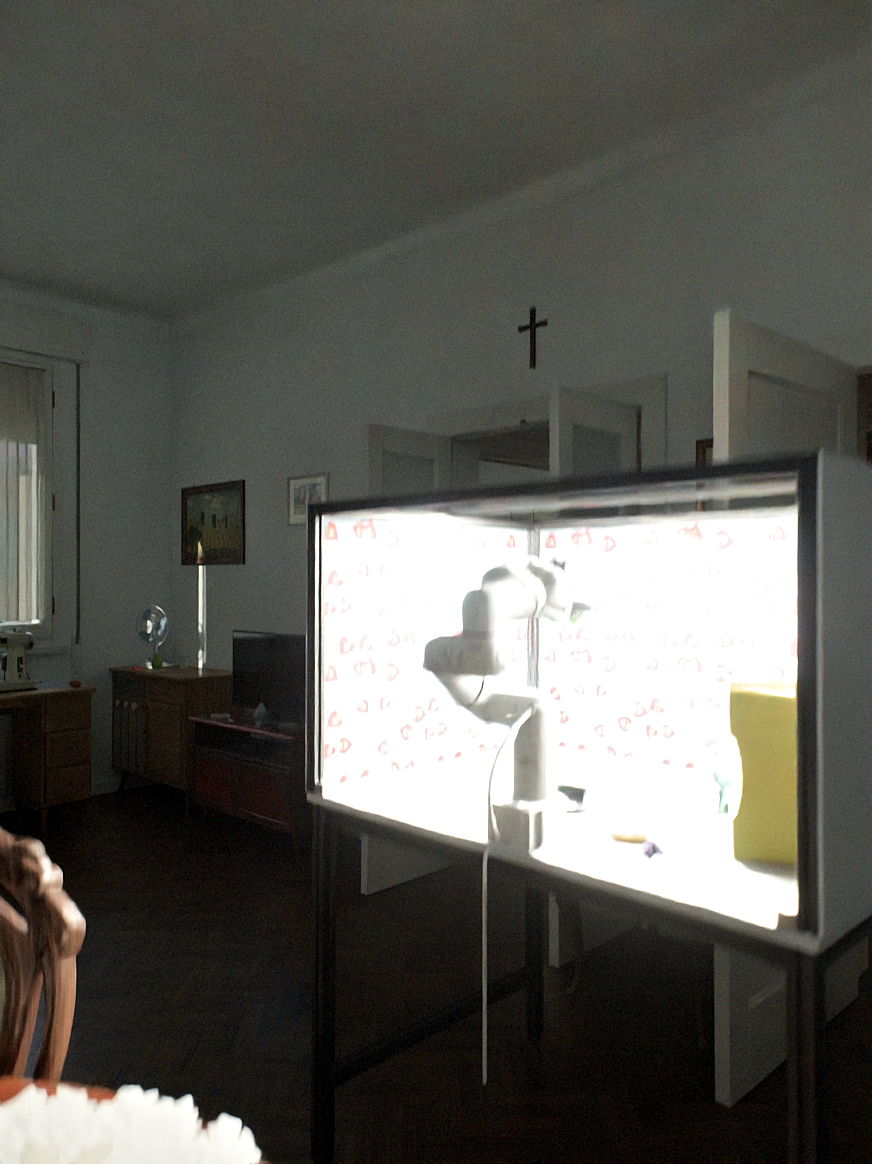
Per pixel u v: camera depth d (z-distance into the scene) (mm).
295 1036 2613
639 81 3054
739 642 2184
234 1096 2316
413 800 1958
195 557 5695
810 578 1222
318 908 2033
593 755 2469
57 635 5363
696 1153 2097
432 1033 2266
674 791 2020
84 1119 948
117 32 2800
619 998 2853
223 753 4648
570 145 3492
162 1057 2504
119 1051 2538
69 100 3192
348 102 3185
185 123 3338
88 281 5093
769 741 1522
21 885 1123
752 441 2375
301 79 3043
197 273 4944
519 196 3836
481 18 2717
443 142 3468
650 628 2360
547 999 2843
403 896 3754
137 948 3235
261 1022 2695
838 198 2934
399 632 2249
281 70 2992
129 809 5179
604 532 2464
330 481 4763
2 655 4824
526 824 1593
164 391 5880
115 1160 882
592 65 2960
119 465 5649
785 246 3054
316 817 2029
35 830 4756
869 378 3046
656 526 2348
